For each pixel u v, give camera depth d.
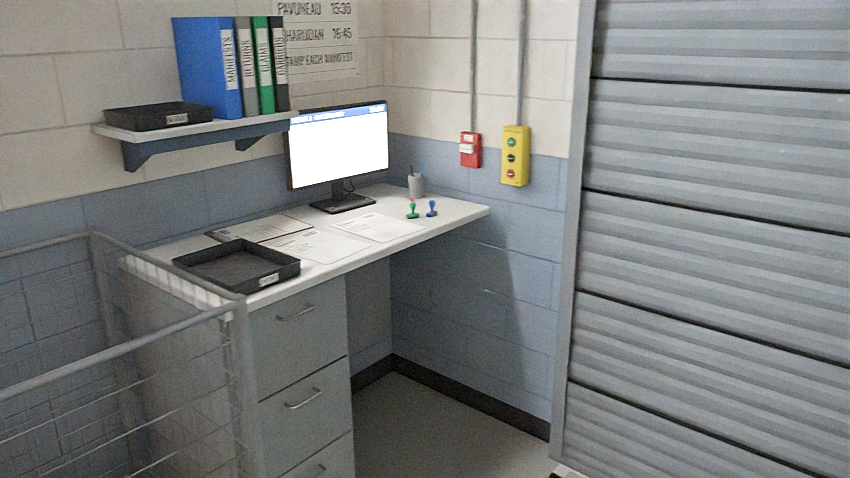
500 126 2.438
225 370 1.582
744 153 1.856
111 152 1.947
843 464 1.890
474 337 2.814
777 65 1.755
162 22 1.983
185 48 1.980
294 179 2.340
